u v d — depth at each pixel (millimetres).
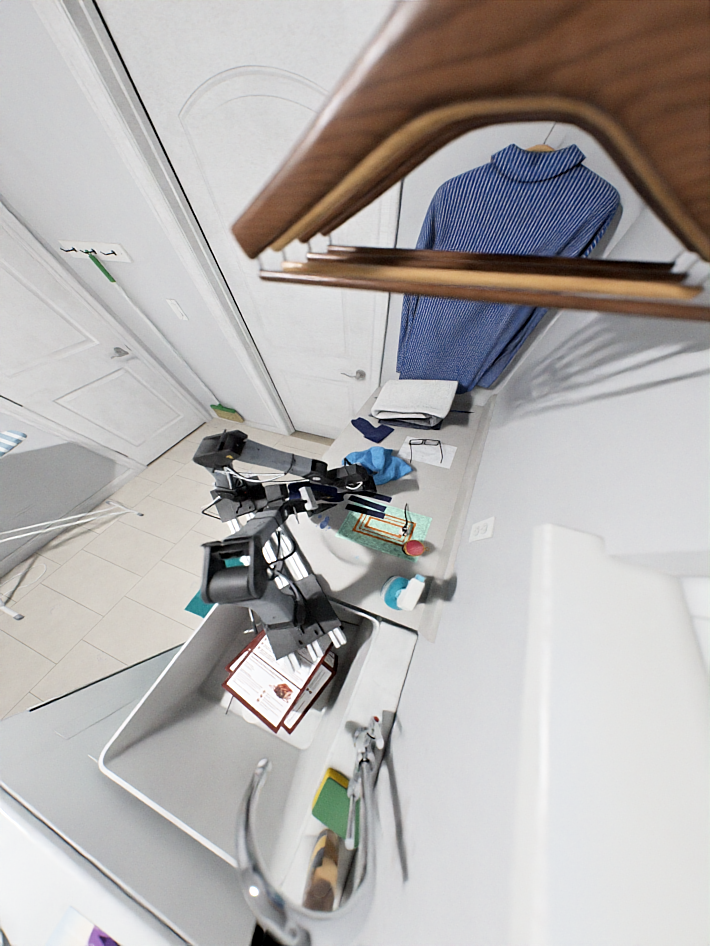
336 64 536
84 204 926
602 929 126
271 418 2084
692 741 167
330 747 522
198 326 1336
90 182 849
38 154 822
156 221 897
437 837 283
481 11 101
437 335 888
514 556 396
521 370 893
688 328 278
